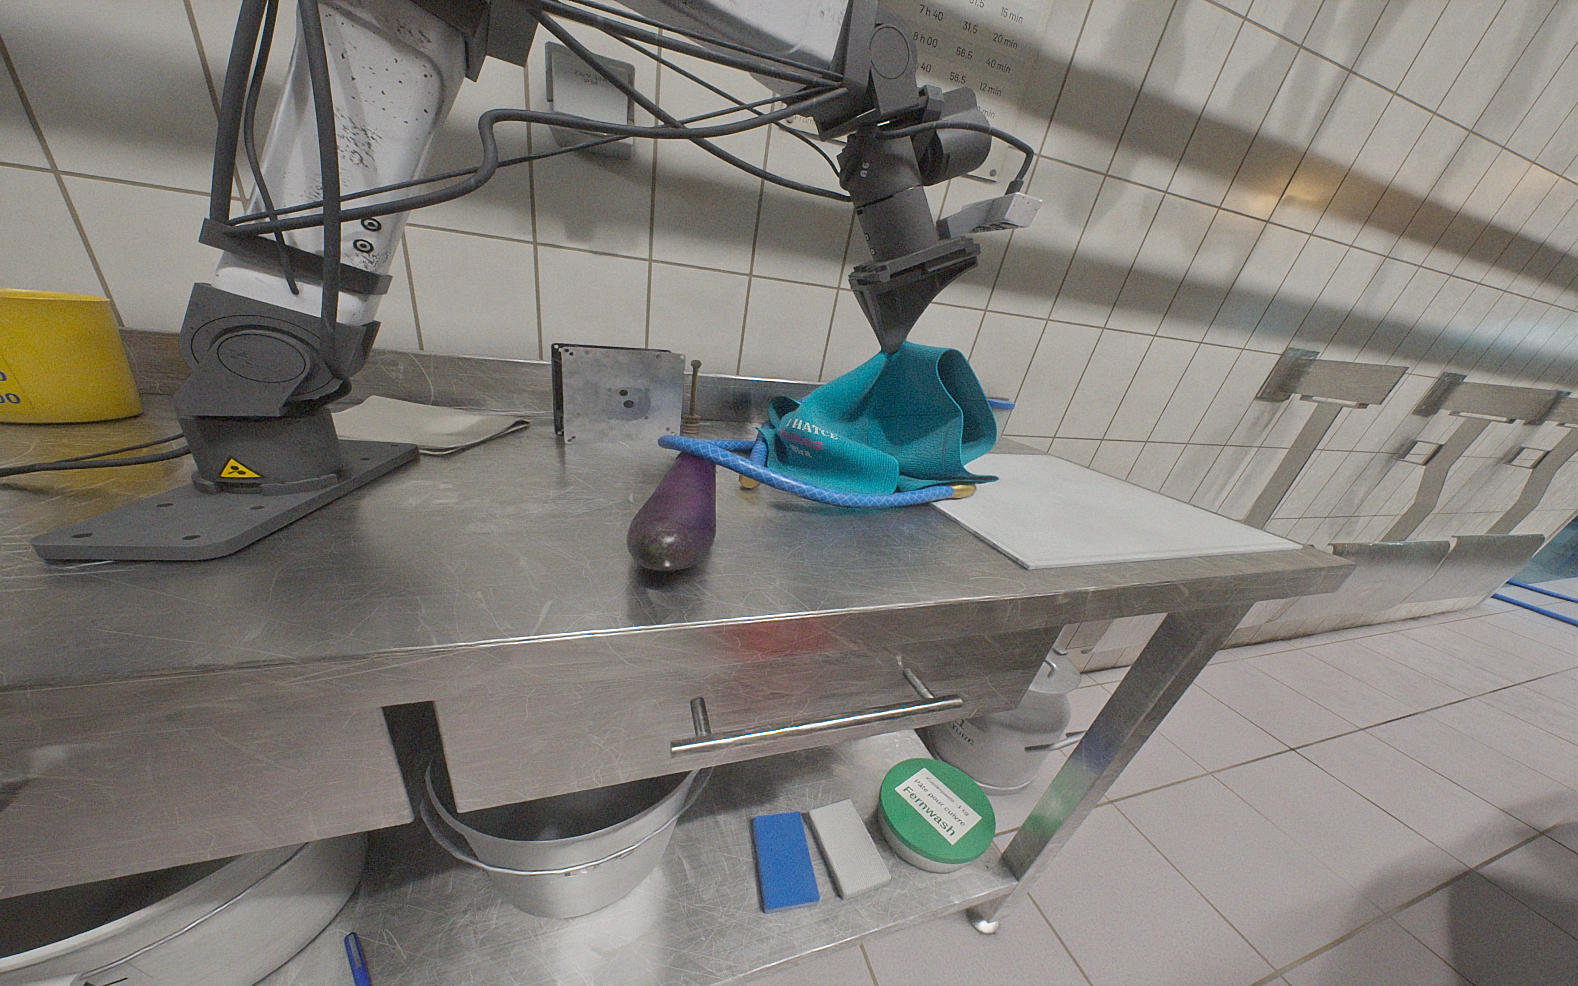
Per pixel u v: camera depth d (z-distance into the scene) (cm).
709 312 64.1
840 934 60.4
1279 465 107.9
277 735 25.4
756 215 60.1
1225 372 98.1
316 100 21.7
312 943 54.0
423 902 58.6
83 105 41.4
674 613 24.4
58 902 49.7
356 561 25.5
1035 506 46.8
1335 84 74.2
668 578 27.4
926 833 68.5
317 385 27.9
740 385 66.9
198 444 27.5
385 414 50.1
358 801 29.1
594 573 27.0
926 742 110.2
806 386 69.8
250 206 24.3
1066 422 92.1
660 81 51.4
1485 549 152.4
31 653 17.6
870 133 35.9
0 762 22.0
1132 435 99.2
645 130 26.9
